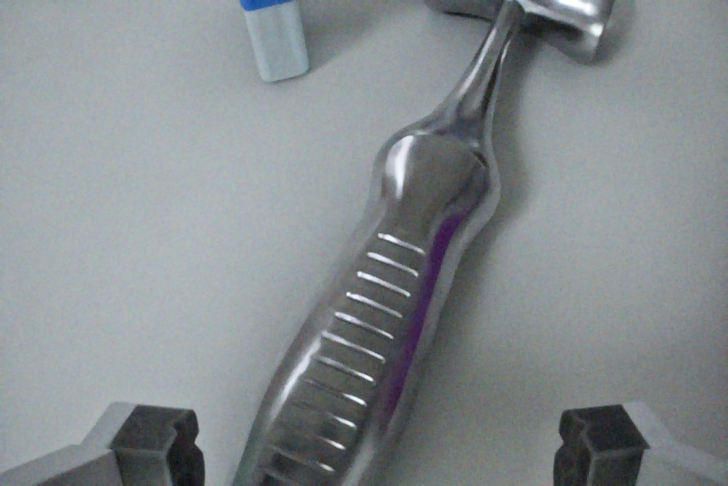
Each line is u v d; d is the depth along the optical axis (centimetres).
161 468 8.4
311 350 14.7
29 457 16.2
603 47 22.7
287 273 18.9
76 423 16.8
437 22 23.1
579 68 22.2
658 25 23.3
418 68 22.1
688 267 18.8
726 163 20.5
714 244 19.2
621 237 19.3
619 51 22.6
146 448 8.5
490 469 16.4
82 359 17.7
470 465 16.5
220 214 19.7
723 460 7.7
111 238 19.4
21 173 20.5
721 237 19.3
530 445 16.6
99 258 19.1
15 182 20.4
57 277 18.8
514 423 16.9
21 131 21.3
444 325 18.2
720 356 17.5
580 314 18.3
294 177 20.3
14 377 17.3
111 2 24.1
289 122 21.2
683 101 21.7
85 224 19.6
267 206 19.9
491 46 19.7
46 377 17.4
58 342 17.9
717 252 19.1
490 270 18.9
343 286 15.5
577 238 19.3
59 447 16.5
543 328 18.1
